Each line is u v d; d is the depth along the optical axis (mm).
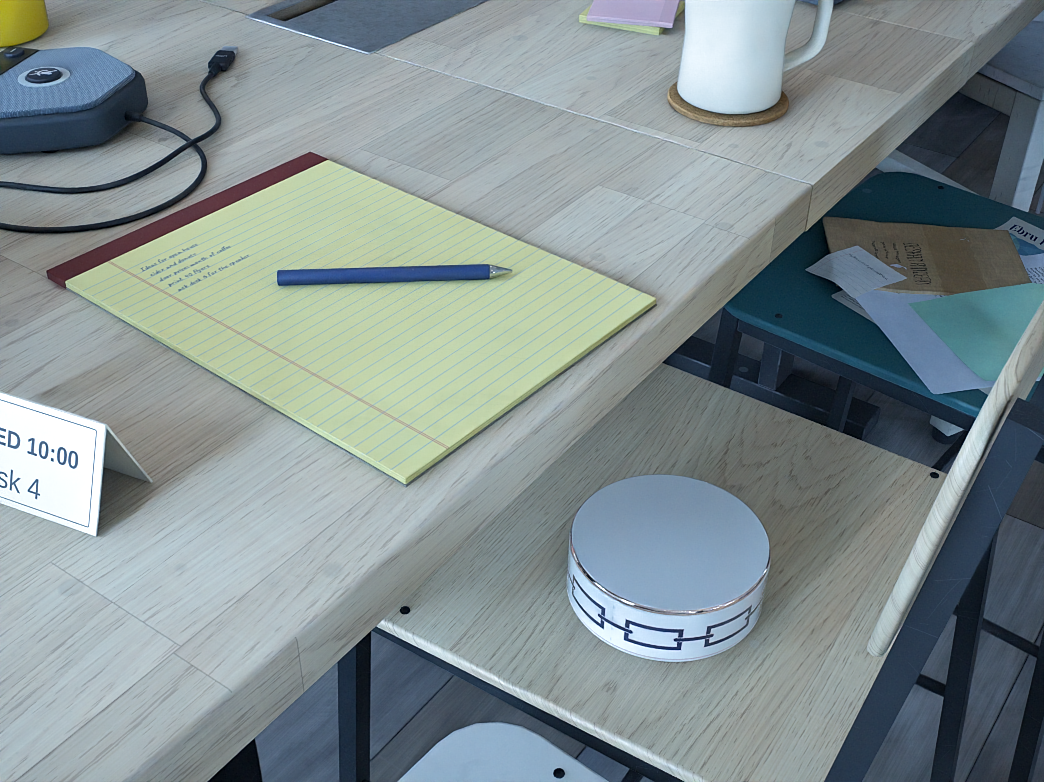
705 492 970
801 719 861
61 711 495
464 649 906
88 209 826
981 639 1523
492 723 853
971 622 1122
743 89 937
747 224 825
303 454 626
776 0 900
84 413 650
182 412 652
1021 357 591
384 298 734
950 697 1184
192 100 970
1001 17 1153
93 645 523
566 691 877
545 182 868
